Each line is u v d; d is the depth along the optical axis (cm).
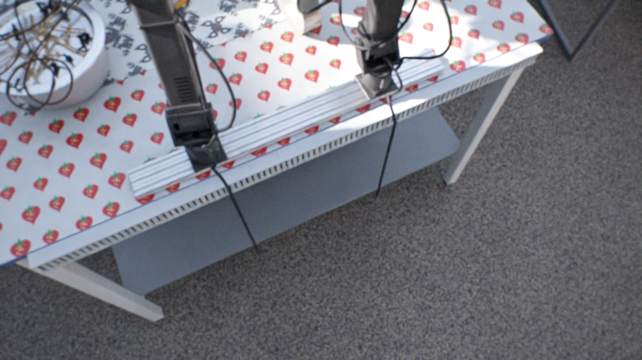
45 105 90.5
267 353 162.3
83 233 90.3
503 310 167.5
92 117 100.6
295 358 161.5
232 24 110.5
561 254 175.7
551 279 171.9
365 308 168.2
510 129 197.8
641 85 206.2
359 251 176.7
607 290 170.1
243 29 109.8
